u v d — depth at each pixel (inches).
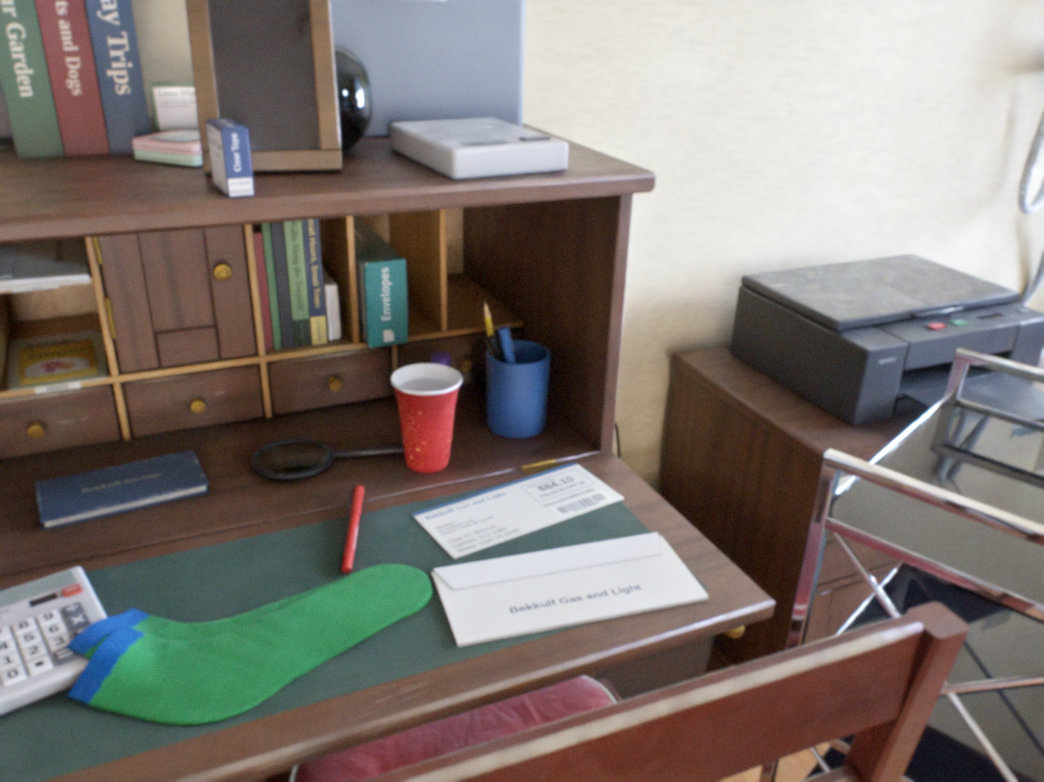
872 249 72.58
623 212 37.79
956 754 40.57
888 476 35.15
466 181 33.88
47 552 34.39
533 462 41.70
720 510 64.88
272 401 44.71
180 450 41.78
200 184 32.20
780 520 58.71
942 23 65.98
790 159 65.35
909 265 67.14
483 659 29.81
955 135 71.17
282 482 39.48
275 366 43.91
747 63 60.48
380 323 44.39
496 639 30.68
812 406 58.88
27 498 37.74
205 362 42.59
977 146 72.69
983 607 50.14
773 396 60.10
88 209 28.63
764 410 58.14
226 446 42.24
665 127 59.90
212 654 29.33
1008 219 77.91
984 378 59.29
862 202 70.01
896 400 57.25
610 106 57.57
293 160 33.83
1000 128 72.93
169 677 28.35
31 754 25.73
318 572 33.74
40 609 30.39
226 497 38.25
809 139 65.31
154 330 41.09
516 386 42.40
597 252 39.94
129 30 35.17
